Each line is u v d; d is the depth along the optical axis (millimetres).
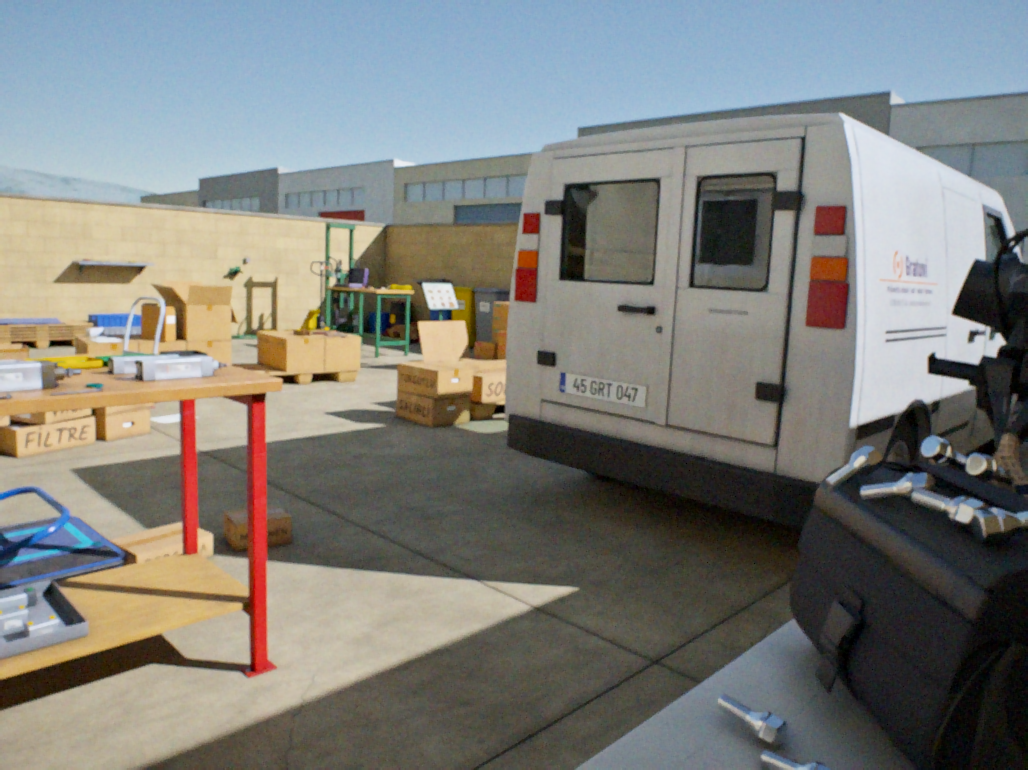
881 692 498
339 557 3110
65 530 2717
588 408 3607
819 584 618
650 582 2998
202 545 3003
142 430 5051
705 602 2830
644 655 2411
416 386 5855
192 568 2391
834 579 591
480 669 2284
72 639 1894
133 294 10742
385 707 2059
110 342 6291
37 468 4144
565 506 3937
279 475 4259
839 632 547
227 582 2302
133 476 4094
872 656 518
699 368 3168
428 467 4583
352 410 6253
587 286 3558
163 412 5816
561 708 2094
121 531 3267
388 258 13743
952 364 717
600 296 3508
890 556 527
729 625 2646
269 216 12066
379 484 4180
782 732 522
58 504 2513
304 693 2105
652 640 2514
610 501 4058
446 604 2721
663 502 4080
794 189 2831
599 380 3539
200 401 6334
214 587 2261
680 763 504
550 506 3926
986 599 429
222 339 6833
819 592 613
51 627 1883
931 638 461
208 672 2184
